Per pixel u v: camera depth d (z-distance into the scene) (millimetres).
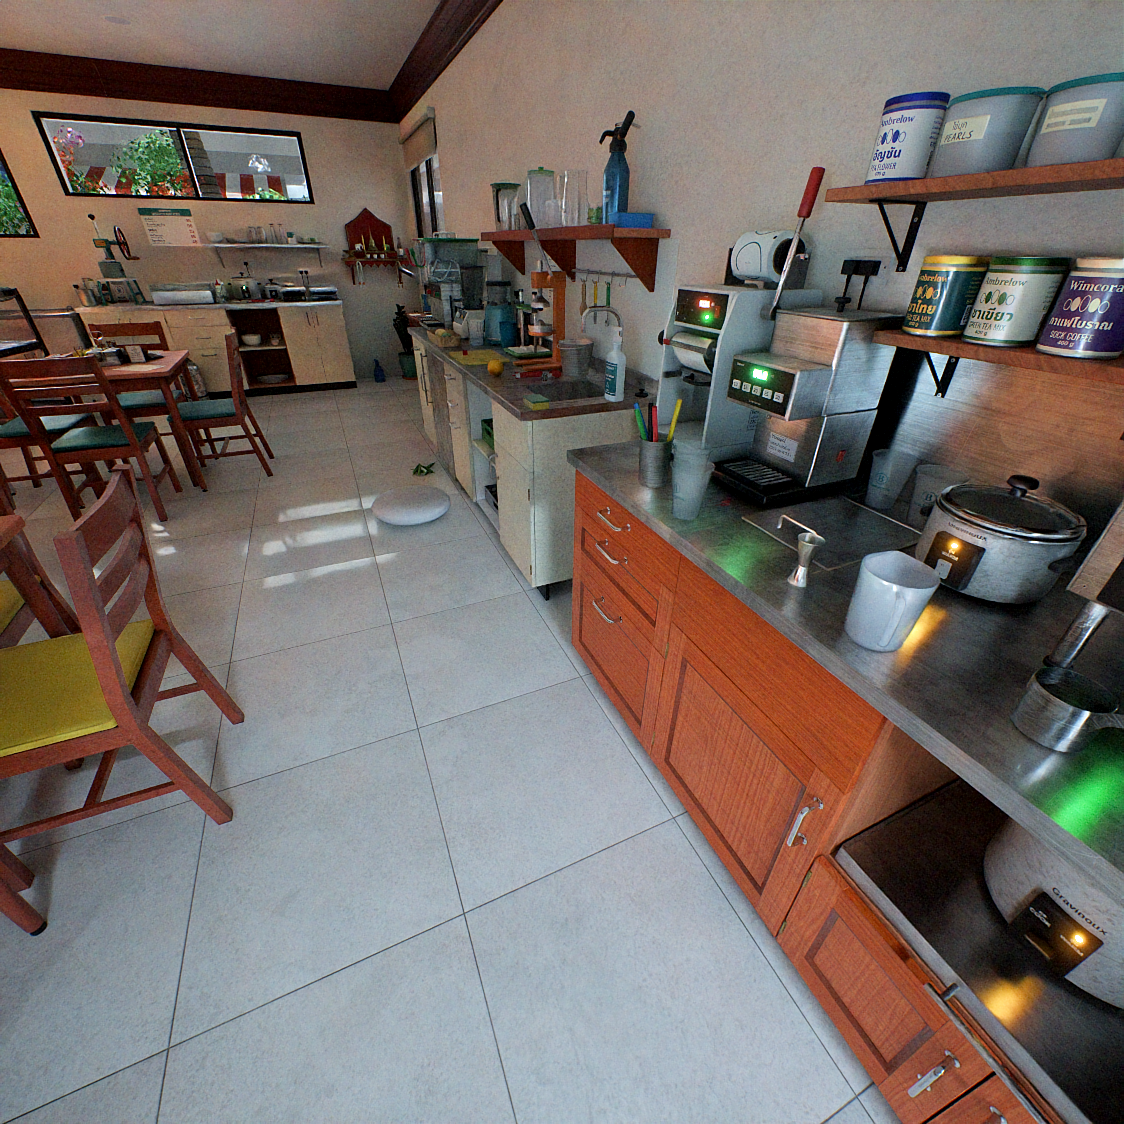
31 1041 1018
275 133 4864
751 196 1441
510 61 2632
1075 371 782
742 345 1243
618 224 1746
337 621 2163
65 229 4601
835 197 1038
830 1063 999
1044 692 602
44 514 2997
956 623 821
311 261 5427
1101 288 754
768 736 981
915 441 1164
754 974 1121
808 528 1012
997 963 763
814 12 1177
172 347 4840
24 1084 966
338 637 2074
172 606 2244
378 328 5981
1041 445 956
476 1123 927
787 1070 990
